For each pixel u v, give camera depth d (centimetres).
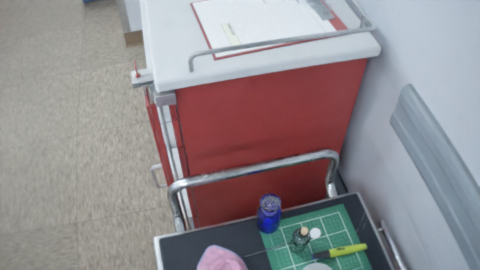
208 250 88.8
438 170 74.2
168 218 162.3
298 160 91.2
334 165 96.3
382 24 88.3
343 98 96.2
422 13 72.3
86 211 163.5
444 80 70.2
